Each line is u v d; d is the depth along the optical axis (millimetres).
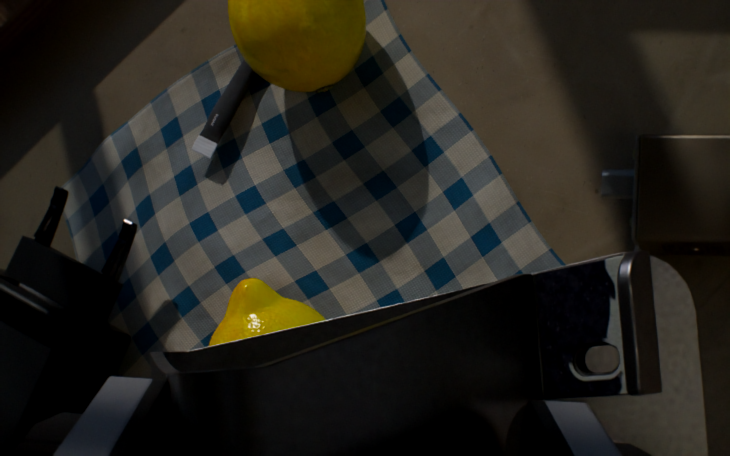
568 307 149
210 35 606
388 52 569
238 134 586
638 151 491
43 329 532
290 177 572
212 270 574
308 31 526
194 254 578
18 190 624
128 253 570
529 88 544
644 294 139
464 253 534
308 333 194
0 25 615
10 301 543
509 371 147
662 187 484
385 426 130
